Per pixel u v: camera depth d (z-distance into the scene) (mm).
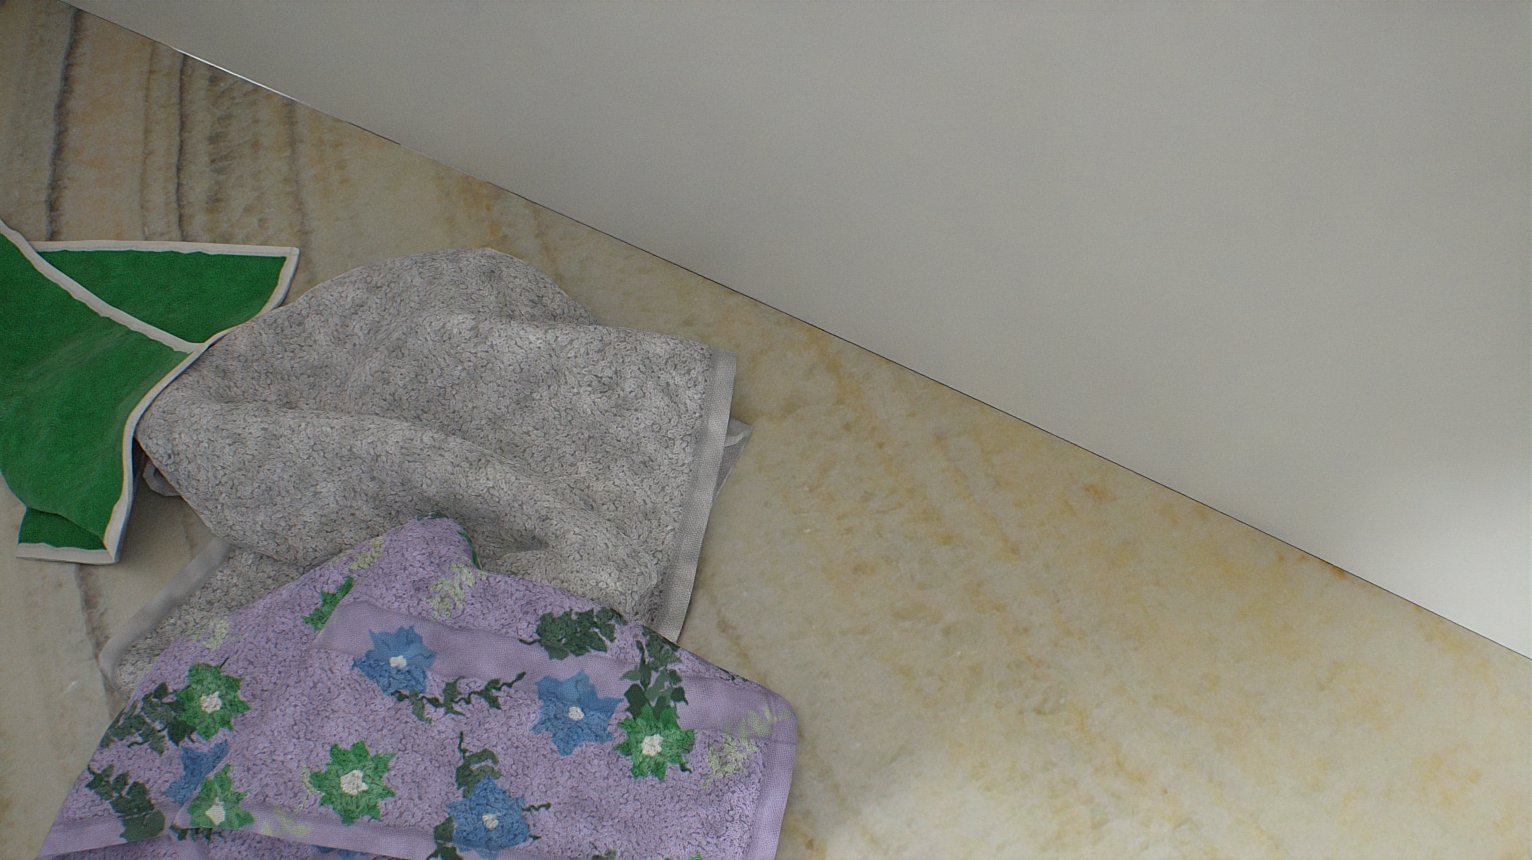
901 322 521
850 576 510
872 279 504
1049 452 533
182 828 420
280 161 599
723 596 506
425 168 596
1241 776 475
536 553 476
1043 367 497
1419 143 318
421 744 438
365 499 482
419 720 438
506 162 567
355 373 510
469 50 503
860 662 495
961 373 531
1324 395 425
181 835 424
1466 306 357
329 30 541
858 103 419
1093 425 514
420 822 435
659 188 524
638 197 538
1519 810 467
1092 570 511
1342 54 308
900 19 376
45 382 525
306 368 520
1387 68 304
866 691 490
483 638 438
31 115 615
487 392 501
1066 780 475
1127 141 373
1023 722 485
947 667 494
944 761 479
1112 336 458
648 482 506
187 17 595
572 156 535
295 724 424
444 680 439
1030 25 353
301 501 480
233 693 444
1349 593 506
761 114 449
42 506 501
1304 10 303
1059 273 443
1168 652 496
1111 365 473
